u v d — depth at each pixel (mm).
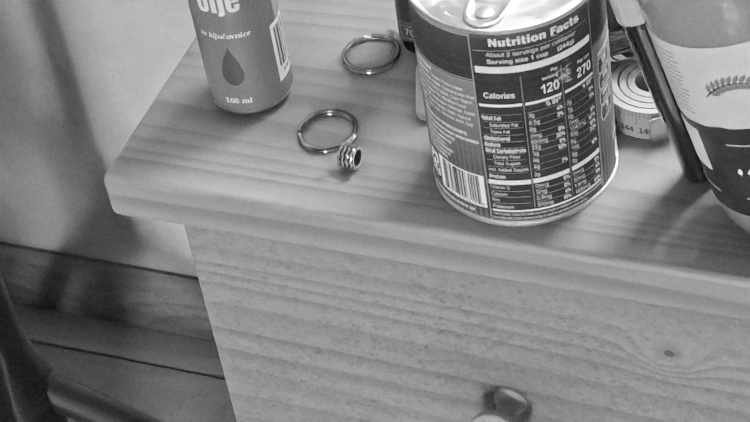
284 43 1026
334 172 996
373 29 1073
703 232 934
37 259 2007
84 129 1863
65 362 1991
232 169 1008
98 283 1989
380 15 1081
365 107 1029
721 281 913
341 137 1014
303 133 1020
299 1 1099
